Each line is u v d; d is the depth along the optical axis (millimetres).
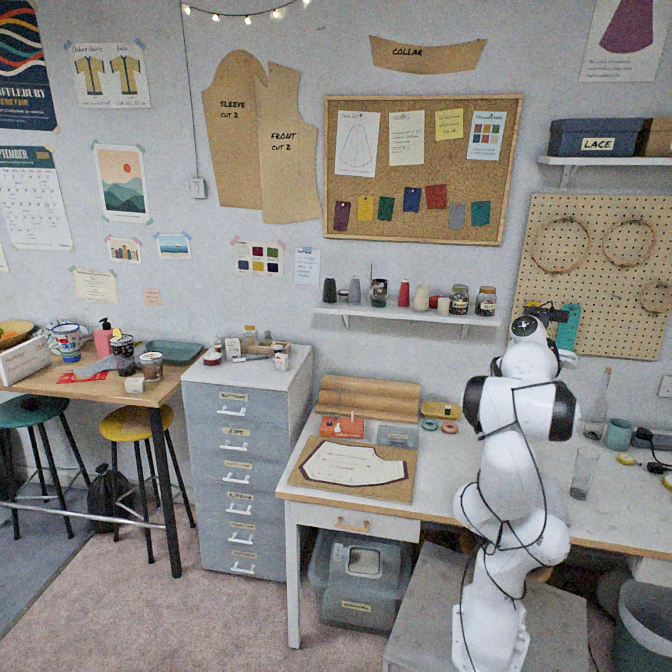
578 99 1552
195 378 1748
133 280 2104
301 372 1875
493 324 1692
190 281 2053
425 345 1957
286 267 1947
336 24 1601
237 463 1851
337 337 2019
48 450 2167
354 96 1651
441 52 1573
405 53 1592
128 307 2160
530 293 1777
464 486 1153
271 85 1702
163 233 1995
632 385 1857
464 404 970
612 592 1939
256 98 1727
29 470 2645
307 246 1897
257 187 1846
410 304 1848
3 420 2080
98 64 1793
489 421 941
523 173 1657
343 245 1868
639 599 1808
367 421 1898
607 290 1724
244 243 1942
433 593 1318
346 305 1827
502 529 1027
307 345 2028
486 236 1742
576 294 1748
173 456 2195
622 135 1417
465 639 1095
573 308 1726
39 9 1766
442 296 1827
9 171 2022
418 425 1877
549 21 1494
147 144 1870
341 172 1755
